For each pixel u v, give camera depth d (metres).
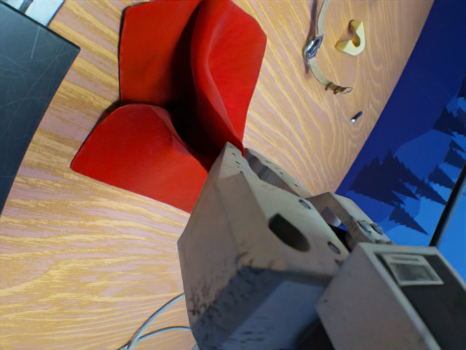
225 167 0.110
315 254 0.071
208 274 0.074
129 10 0.127
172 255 0.283
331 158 0.509
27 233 0.150
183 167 0.223
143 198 0.212
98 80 0.141
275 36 0.226
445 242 0.537
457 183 0.077
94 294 0.223
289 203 0.091
